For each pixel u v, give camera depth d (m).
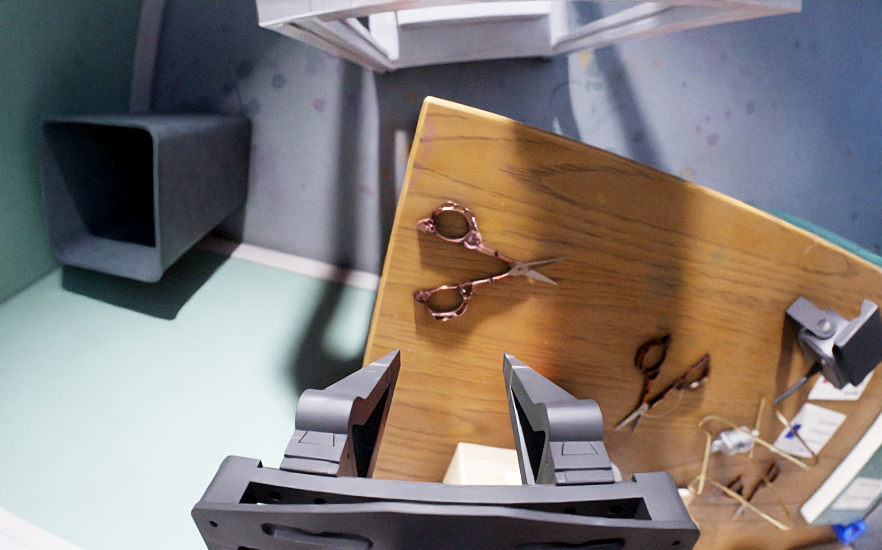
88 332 0.709
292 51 1.062
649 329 0.374
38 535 0.351
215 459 0.575
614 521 0.098
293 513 0.099
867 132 1.154
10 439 0.440
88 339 0.693
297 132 1.149
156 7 0.949
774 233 0.341
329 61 1.078
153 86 1.068
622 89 1.123
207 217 0.941
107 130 0.826
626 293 0.359
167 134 0.690
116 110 0.943
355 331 1.018
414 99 1.127
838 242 0.883
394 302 0.355
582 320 0.368
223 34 1.029
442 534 0.099
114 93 0.912
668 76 1.106
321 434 0.136
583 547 0.103
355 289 1.214
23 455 0.431
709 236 0.340
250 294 1.032
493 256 0.342
